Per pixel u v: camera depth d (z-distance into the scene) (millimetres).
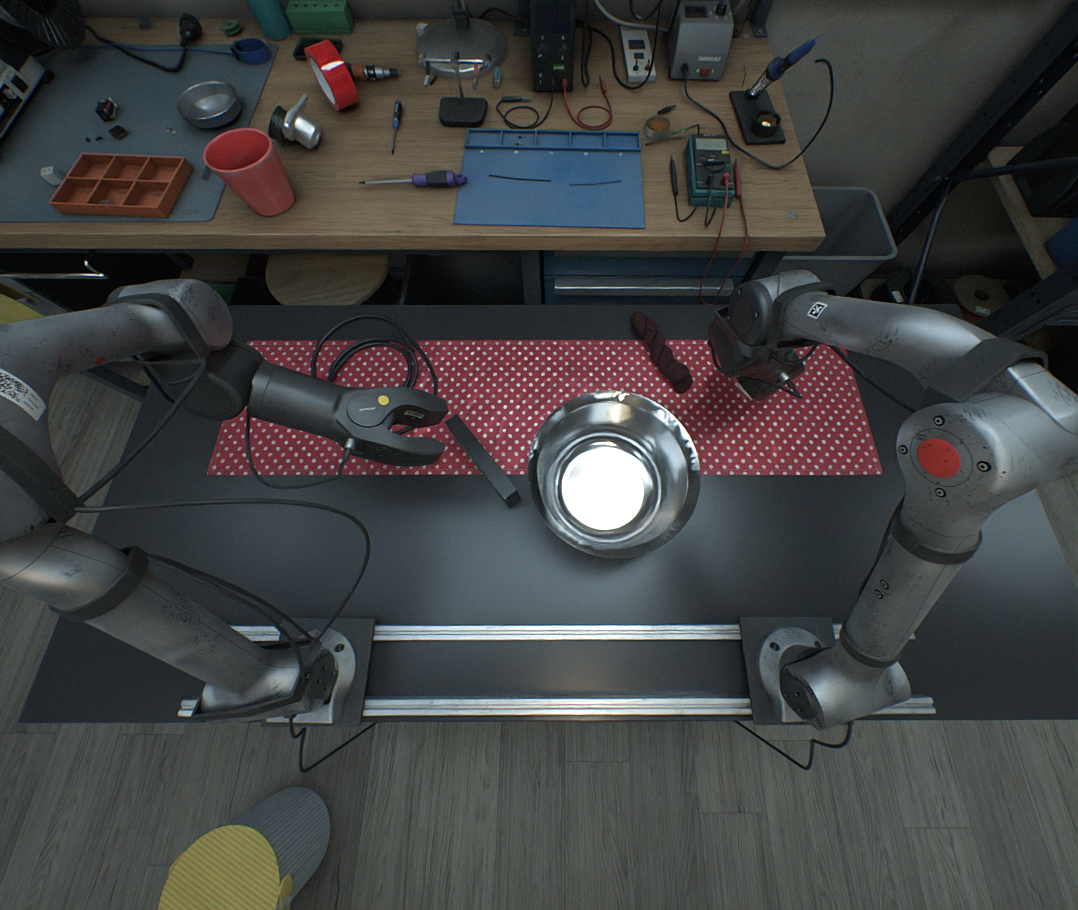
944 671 593
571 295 953
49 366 272
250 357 456
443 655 600
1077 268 913
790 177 793
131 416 1598
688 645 605
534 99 874
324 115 855
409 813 1167
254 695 430
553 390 752
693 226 748
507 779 1195
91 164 794
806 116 1179
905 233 1430
